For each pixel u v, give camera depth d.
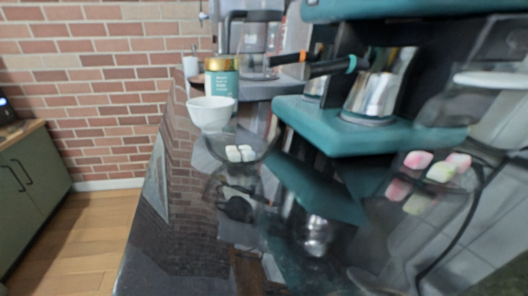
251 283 0.187
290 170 0.341
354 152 0.345
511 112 0.370
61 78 1.499
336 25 0.404
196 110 0.426
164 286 0.186
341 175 0.326
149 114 1.706
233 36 1.031
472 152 0.381
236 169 0.346
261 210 0.264
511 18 0.259
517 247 0.213
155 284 0.188
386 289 0.181
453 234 0.228
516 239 0.222
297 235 0.231
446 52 0.303
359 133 0.333
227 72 0.495
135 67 1.507
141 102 1.647
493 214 0.252
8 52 1.384
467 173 0.325
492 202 0.270
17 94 1.528
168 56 1.487
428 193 0.287
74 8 1.293
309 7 0.404
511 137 0.373
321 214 0.257
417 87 0.346
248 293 0.180
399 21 0.290
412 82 0.352
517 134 0.366
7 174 1.291
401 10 0.252
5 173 1.278
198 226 0.244
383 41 0.373
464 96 0.312
